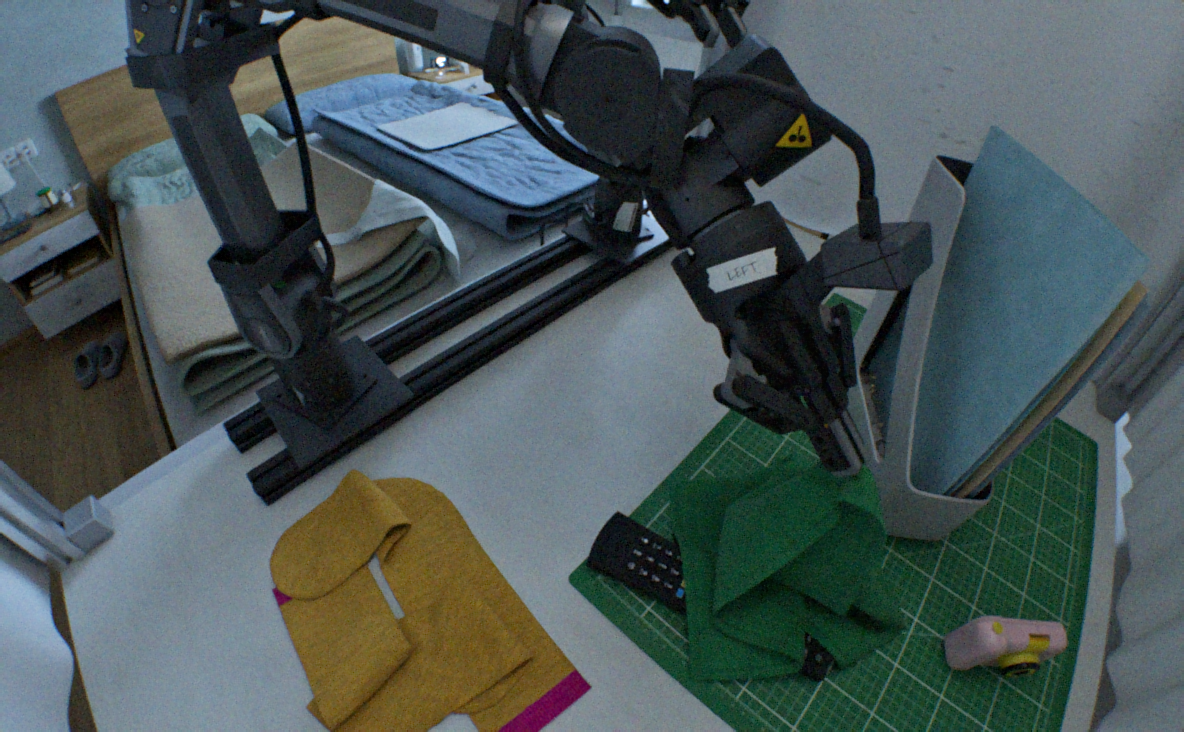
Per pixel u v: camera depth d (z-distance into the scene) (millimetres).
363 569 398
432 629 360
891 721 307
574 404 548
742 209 285
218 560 391
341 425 471
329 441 456
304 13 225
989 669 326
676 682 343
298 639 348
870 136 718
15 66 1167
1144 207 457
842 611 326
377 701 320
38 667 252
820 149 776
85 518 365
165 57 220
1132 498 418
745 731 312
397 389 509
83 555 367
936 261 371
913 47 596
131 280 1188
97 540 377
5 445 1245
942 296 421
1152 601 301
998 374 320
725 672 337
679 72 223
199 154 287
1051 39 454
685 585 375
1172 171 409
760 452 501
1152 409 469
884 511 400
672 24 2434
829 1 639
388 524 412
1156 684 244
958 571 396
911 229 204
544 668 348
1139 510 397
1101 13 391
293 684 323
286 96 324
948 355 397
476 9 222
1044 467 478
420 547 417
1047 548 403
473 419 529
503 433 516
